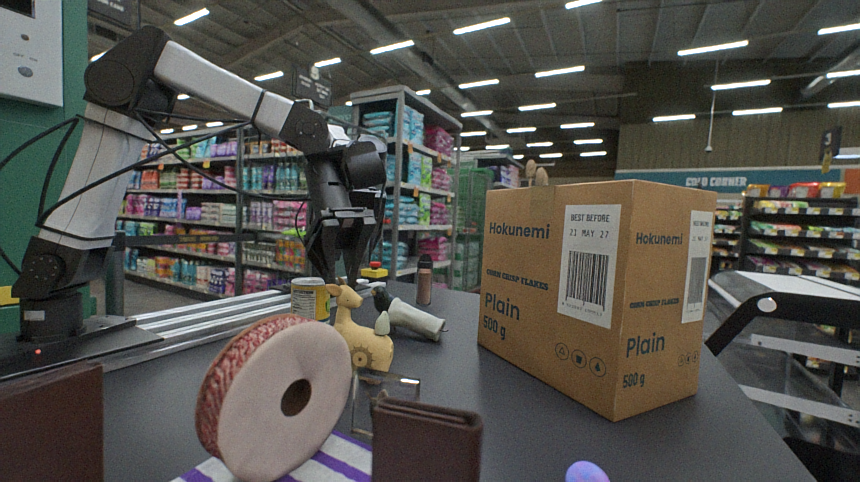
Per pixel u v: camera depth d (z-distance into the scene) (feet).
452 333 2.417
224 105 1.652
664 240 1.462
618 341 1.394
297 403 1.100
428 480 0.746
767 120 36.625
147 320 2.133
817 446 4.175
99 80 1.486
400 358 1.947
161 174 14.923
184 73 1.598
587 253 1.524
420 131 9.412
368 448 1.177
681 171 40.166
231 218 12.232
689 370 1.640
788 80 35.761
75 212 1.559
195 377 1.615
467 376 1.764
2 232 2.939
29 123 3.093
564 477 1.092
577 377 1.560
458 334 2.402
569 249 1.608
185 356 1.835
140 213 15.249
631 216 1.358
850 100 33.694
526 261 1.847
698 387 1.768
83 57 3.369
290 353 1.015
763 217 10.079
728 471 1.156
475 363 1.929
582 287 1.543
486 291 2.156
